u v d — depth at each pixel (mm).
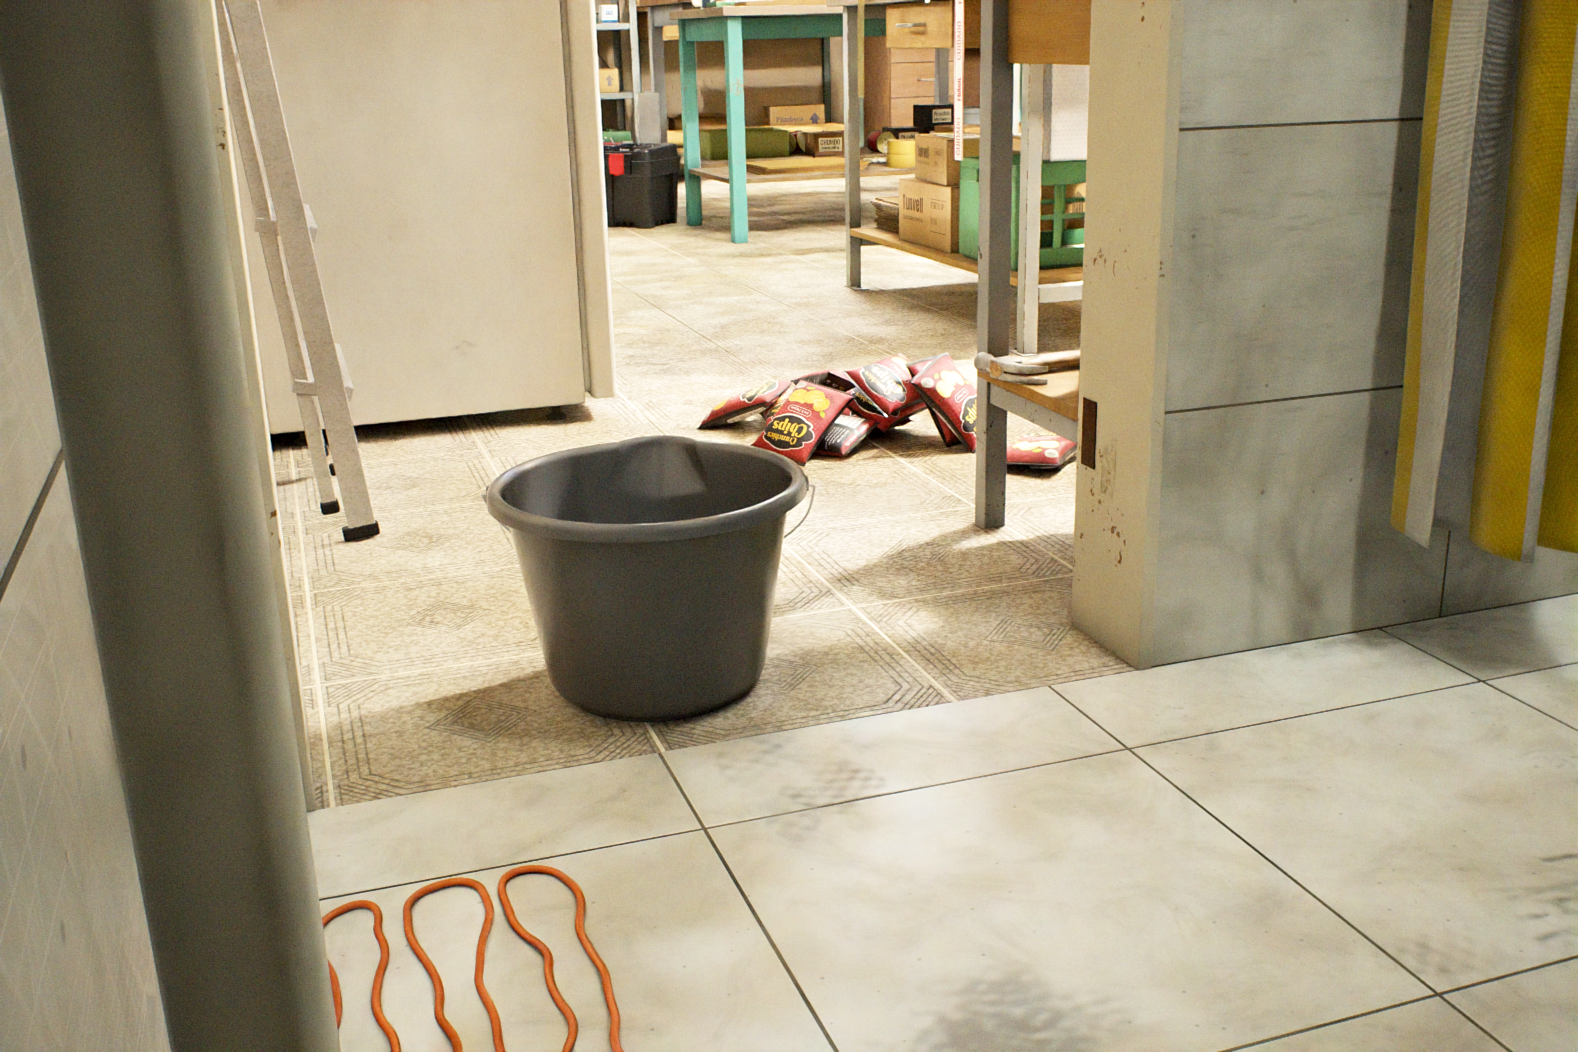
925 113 6522
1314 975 1174
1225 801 1442
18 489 339
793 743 1584
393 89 2661
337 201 2684
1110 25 1627
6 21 169
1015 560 2112
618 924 1268
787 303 4172
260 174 2102
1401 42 1621
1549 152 1477
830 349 3550
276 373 2732
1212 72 1559
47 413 393
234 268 1306
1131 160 1621
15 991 273
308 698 1724
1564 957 1186
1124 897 1287
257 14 2026
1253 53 1568
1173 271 1610
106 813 407
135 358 179
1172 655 1752
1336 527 1777
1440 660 1747
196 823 197
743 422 2903
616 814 1449
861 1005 1154
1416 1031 1104
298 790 210
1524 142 1504
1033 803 1448
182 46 176
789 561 2131
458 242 2771
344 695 1730
